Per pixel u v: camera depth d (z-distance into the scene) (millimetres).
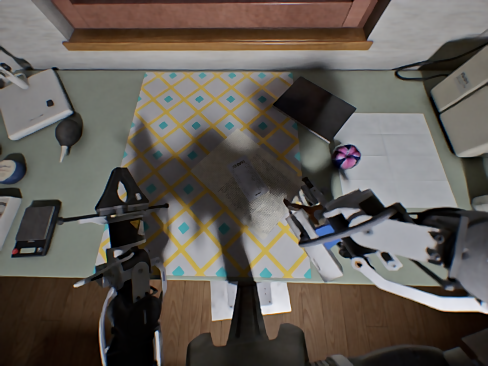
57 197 493
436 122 553
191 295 1193
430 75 614
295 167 510
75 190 498
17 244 440
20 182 508
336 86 604
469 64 472
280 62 622
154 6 491
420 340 1098
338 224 175
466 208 467
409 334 1108
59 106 566
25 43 575
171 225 463
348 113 556
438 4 461
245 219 464
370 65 627
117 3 488
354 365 159
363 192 178
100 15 513
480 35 529
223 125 559
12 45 581
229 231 456
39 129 560
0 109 593
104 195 303
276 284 792
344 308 1157
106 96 605
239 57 607
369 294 1180
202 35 564
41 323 1154
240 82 615
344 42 545
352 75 619
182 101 592
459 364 138
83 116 579
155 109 583
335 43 547
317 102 571
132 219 315
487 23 499
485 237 116
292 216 225
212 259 435
